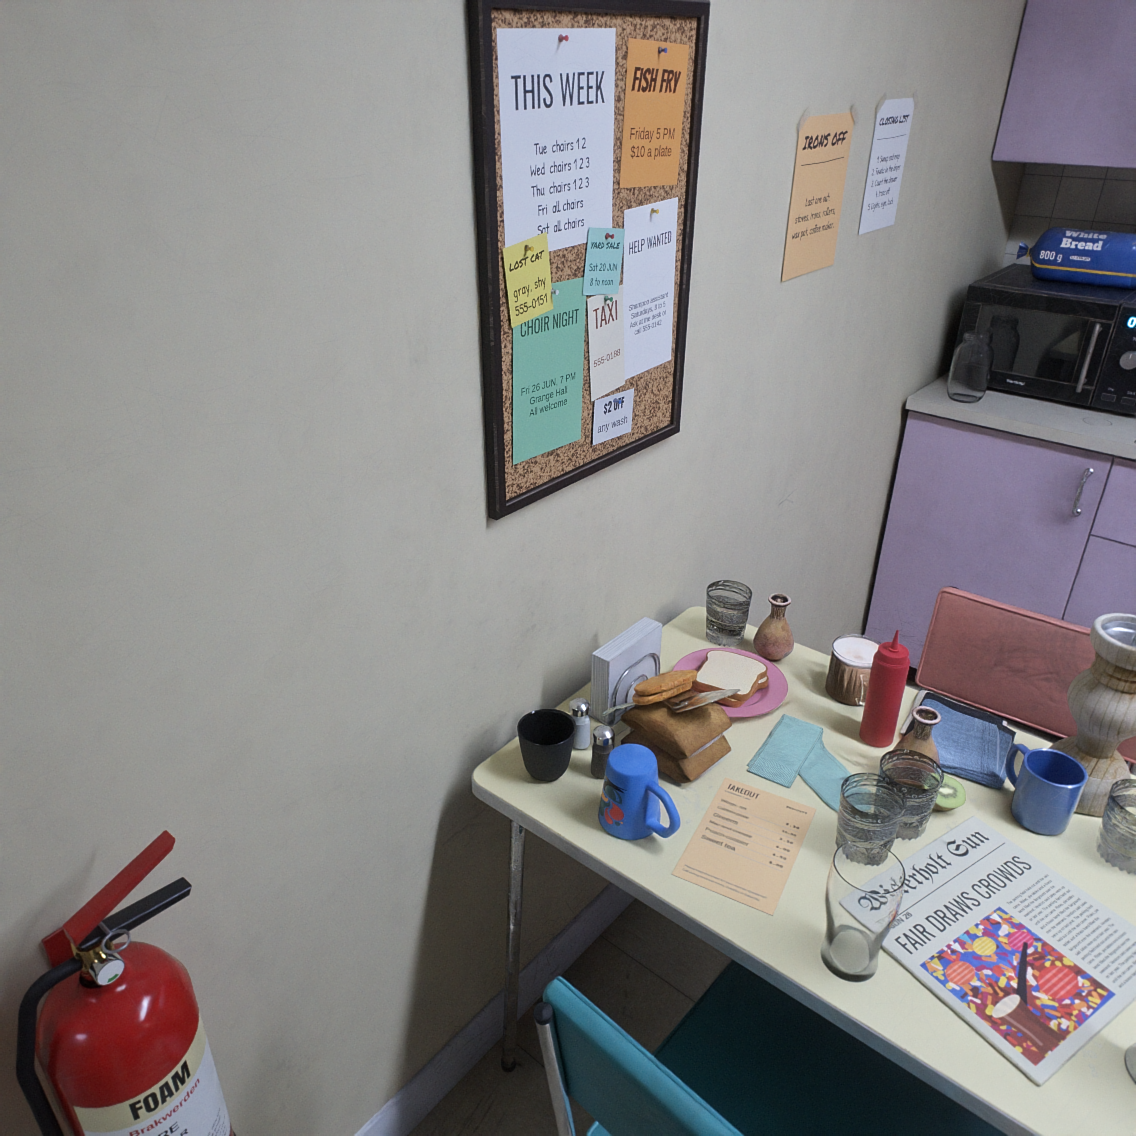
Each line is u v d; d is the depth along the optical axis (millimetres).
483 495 1287
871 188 1913
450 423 1192
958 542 2532
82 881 989
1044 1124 958
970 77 2127
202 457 936
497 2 1014
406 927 1480
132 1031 902
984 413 2341
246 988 1238
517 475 1315
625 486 1561
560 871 1828
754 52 1447
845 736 1491
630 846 1282
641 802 1267
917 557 2627
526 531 1389
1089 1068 1010
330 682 1175
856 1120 1235
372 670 1227
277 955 1264
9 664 854
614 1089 976
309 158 922
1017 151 2348
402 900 1448
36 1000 868
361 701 1230
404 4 950
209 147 843
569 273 1262
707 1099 1258
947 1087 1004
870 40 1717
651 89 1270
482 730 1467
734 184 1523
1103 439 2185
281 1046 1334
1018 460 2349
